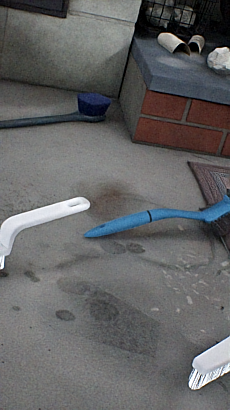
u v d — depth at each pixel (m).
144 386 0.666
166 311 0.797
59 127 1.275
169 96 1.237
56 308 0.751
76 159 1.152
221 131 1.297
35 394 0.619
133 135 1.287
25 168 1.070
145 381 0.673
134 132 1.281
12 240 0.760
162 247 0.939
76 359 0.679
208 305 0.830
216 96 1.231
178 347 0.737
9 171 1.046
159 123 1.268
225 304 0.841
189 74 1.259
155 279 0.857
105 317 0.756
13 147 1.136
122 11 1.406
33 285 0.781
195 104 1.253
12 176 1.033
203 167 1.244
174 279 0.868
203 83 1.221
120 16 1.412
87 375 0.661
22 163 1.085
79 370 0.665
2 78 1.465
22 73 1.461
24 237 0.875
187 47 1.406
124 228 0.920
